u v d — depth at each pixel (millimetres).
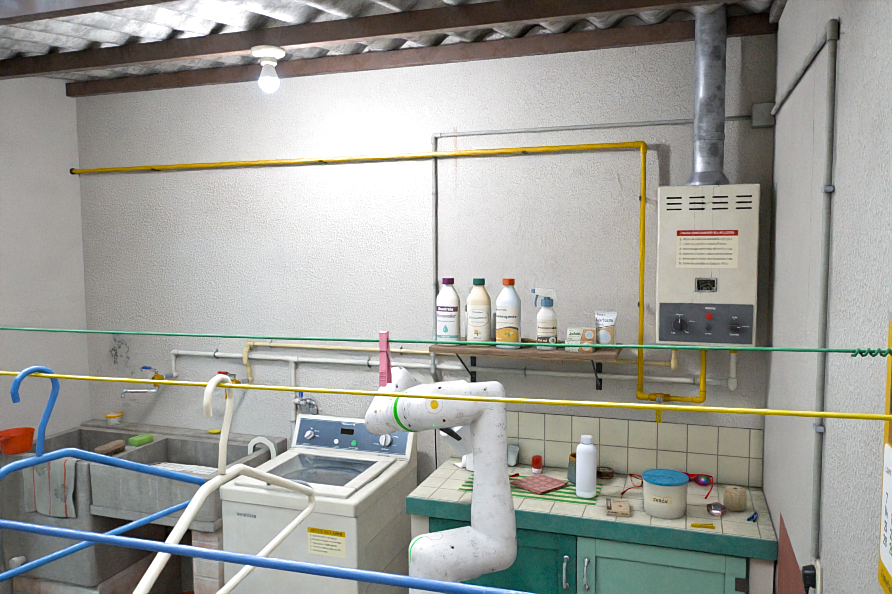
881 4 1109
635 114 2680
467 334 2702
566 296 2818
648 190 2686
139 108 3416
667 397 2613
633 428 2761
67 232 3505
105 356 3601
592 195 2755
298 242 3191
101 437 3477
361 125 3047
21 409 3281
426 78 2936
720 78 2439
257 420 3335
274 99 3174
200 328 3399
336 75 3067
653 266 2701
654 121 2643
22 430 3214
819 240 1594
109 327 3579
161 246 3436
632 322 2743
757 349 769
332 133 3094
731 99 2569
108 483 2932
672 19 2612
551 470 2838
